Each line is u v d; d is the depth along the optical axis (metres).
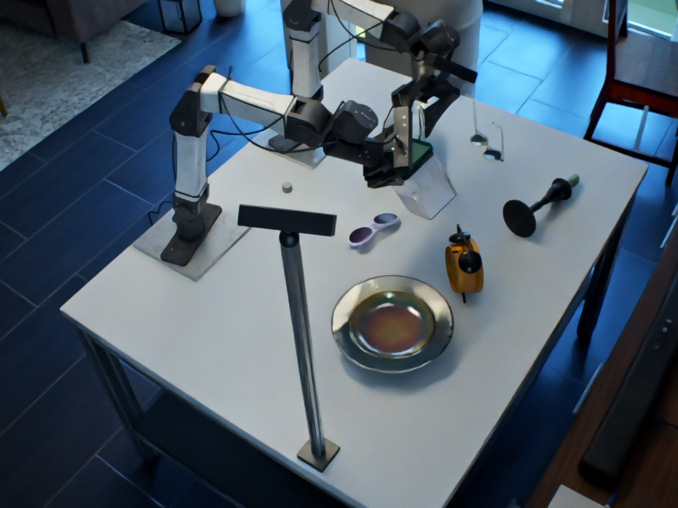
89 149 3.252
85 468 2.200
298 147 2.028
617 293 2.537
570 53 3.554
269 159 2.019
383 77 2.250
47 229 2.922
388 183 1.584
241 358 1.584
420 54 1.685
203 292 1.714
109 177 3.112
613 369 1.718
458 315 1.627
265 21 3.900
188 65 3.656
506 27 3.738
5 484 2.169
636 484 1.516
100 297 1.721
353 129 1.413
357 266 1.741
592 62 3.494
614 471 1.479
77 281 2.723
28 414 2.339
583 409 1.652
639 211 2.799
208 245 1.799
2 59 3.835
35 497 2.137
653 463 1.545
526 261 1.720
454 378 1.518
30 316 2.620
